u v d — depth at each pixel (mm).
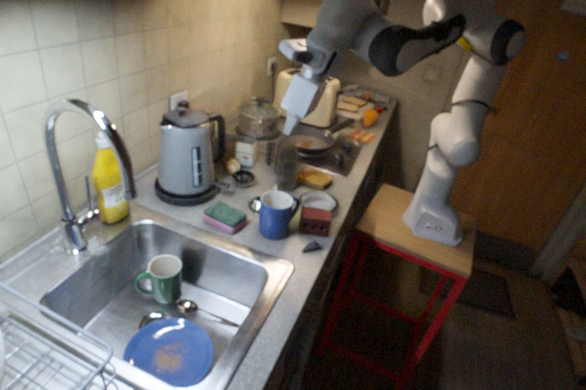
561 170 1967
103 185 784
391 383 1577
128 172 575
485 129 2019
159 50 951
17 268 693
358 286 2068
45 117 578
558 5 1606
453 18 705
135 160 1006
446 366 1683
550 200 2071
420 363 1682
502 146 2029
